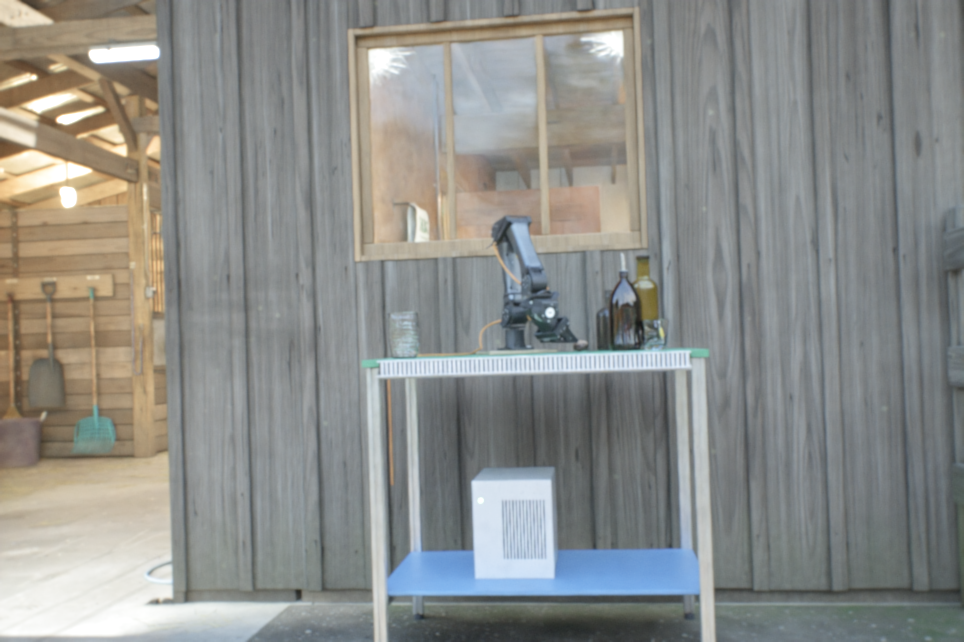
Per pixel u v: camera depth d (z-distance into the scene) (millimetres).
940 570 3157
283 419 3447
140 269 8621
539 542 2764
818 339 3213
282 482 3445
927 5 3183
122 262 8666
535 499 2767
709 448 3255
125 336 8655
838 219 3211
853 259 3203
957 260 2972
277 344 3453
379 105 4441
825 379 3192
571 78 6009
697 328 3265
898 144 3171
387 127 4591
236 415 3450
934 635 2843
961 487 3007
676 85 3284
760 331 3238
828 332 3192
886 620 3007
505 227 2924
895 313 3184
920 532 3148
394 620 3189
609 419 3299
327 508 3422
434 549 3371
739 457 3242
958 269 2981
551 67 5731
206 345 3487
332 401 3424
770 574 3225
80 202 12420
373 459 2650
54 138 7330
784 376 3226
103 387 8675
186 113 3507
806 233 3223
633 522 3285
